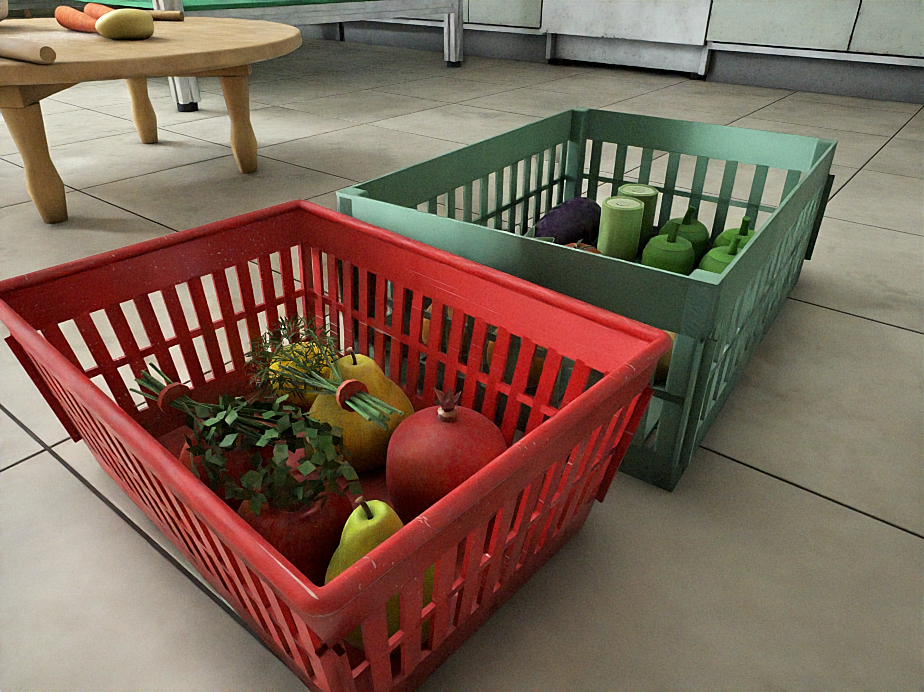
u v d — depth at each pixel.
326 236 0.576
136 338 0.685
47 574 0.424
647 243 0.774
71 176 1.179
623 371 0.350
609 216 0.778
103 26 0.974
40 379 0.467
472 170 0.719
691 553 0.443
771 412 0.581
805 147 0.754
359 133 1.479
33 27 1.157
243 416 0.434
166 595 0.411
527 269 0.483
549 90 1.972
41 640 0.384
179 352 0.662
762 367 0.645
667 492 0.493
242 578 0.323
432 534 0.256
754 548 0.447
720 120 1.625
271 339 0.550
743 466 0.519
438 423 0.431
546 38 2.429
